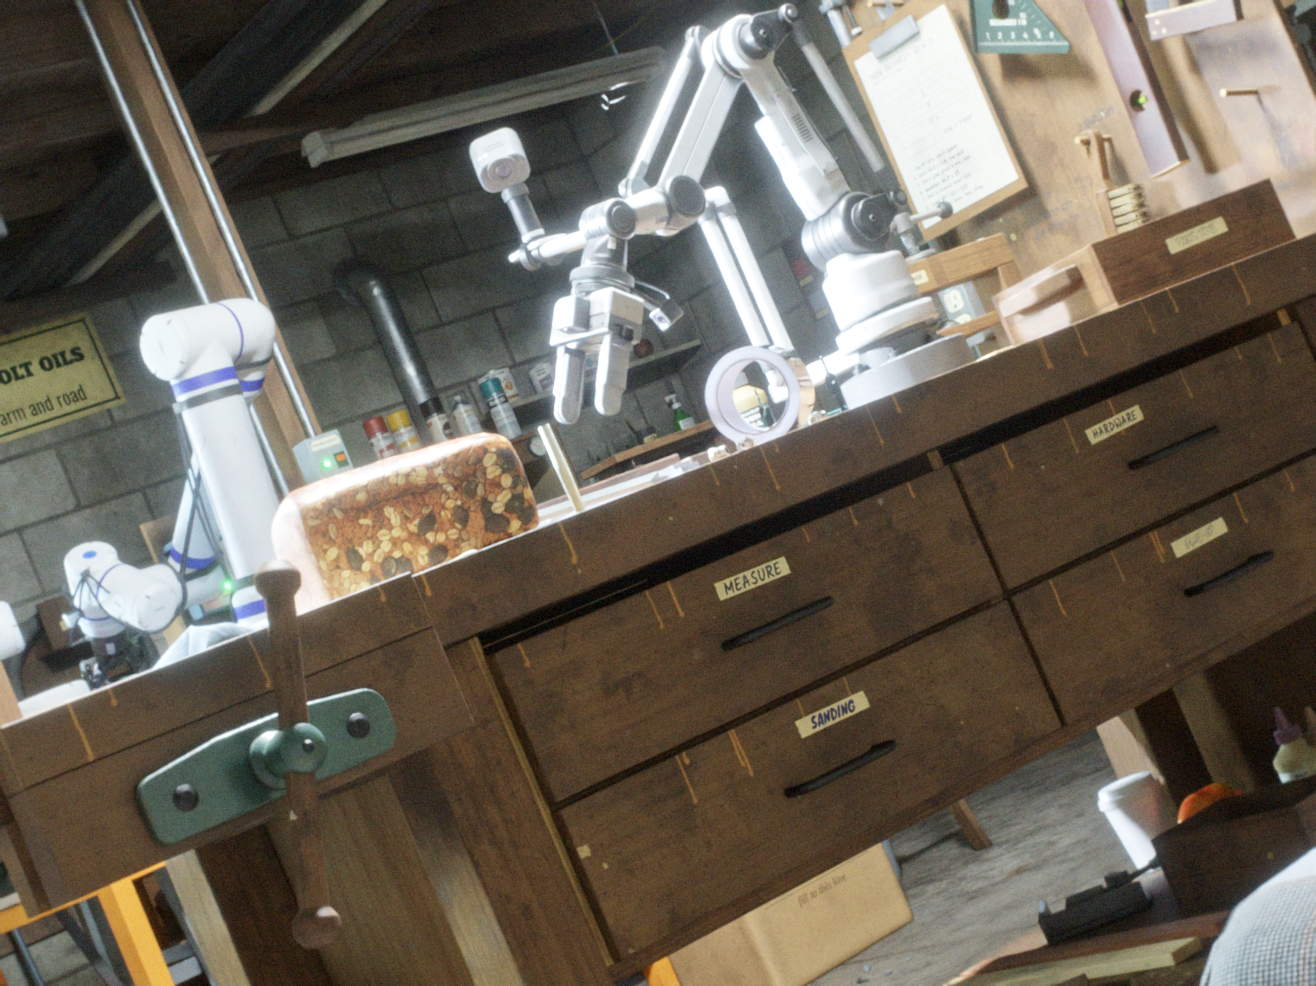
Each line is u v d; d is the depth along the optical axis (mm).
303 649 2155
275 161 8170
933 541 2746
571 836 2395
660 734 2482
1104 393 3448
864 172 7788
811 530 2657
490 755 2377
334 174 8208
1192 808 3397
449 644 2341
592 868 2398
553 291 8559
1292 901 798
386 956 2705
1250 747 3650
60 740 2015
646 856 2434
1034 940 3403
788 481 2587
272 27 5544
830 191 2987
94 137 7273
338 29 5795
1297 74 3260
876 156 2999
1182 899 3153
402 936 2666
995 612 2767
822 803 2567
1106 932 3249
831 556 2662
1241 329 3243
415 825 2397
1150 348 2937
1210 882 3111
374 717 2159
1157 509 2949
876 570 2691
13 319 7015
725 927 4912
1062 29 3527
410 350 8014
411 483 2452
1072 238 3623
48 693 4182
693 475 2522
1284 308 3204
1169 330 2963
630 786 2446
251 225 7979
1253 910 812
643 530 2470
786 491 2582
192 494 4679
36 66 5974
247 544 4642
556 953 2357
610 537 2447
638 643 2498
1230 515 3014
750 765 2531
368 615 2198
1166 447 2929
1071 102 3552
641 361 8409
